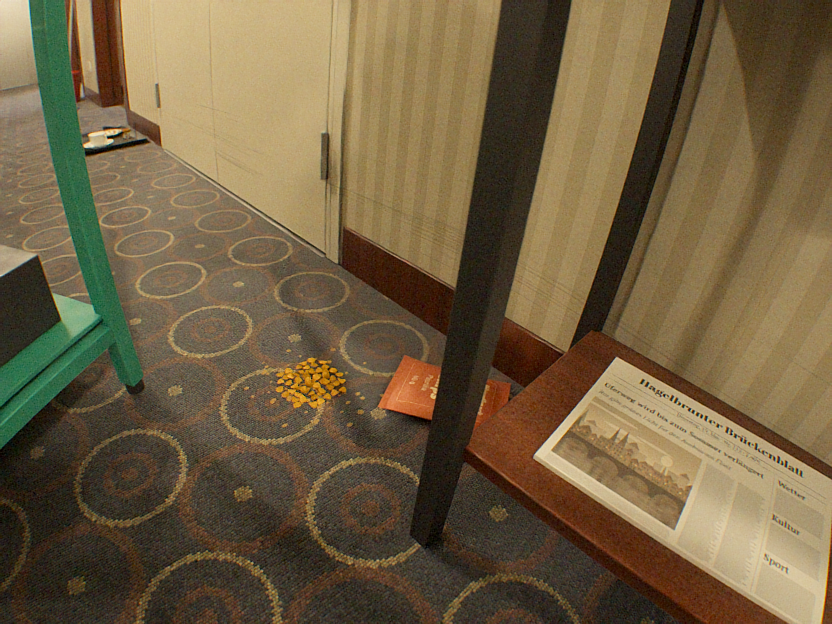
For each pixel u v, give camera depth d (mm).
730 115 377
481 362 315
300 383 671
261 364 696
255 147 1100
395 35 656
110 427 545
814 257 359
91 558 389
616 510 325
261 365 694
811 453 406
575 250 573
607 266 506
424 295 816
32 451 482
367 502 512
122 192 1281
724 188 408
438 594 422
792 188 356
